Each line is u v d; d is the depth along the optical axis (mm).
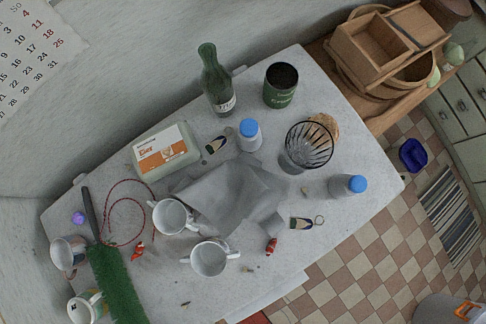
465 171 1340
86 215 523
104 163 546
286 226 523
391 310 1251
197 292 497
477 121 1025
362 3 755
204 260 502
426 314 1106
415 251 1314
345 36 535
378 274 1295
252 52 709
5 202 461
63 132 475
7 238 413
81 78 387
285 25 660
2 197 457
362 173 542
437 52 865
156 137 482
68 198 529
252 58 744
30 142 412
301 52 593
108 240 476
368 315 1250
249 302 496
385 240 1329
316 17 703
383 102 816
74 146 552
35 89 318
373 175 541
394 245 1323
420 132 1443
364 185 428
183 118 562
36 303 389
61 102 398
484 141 1036
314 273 1302
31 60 267
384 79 596
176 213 519
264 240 518
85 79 397
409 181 1388
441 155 1418
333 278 1296
